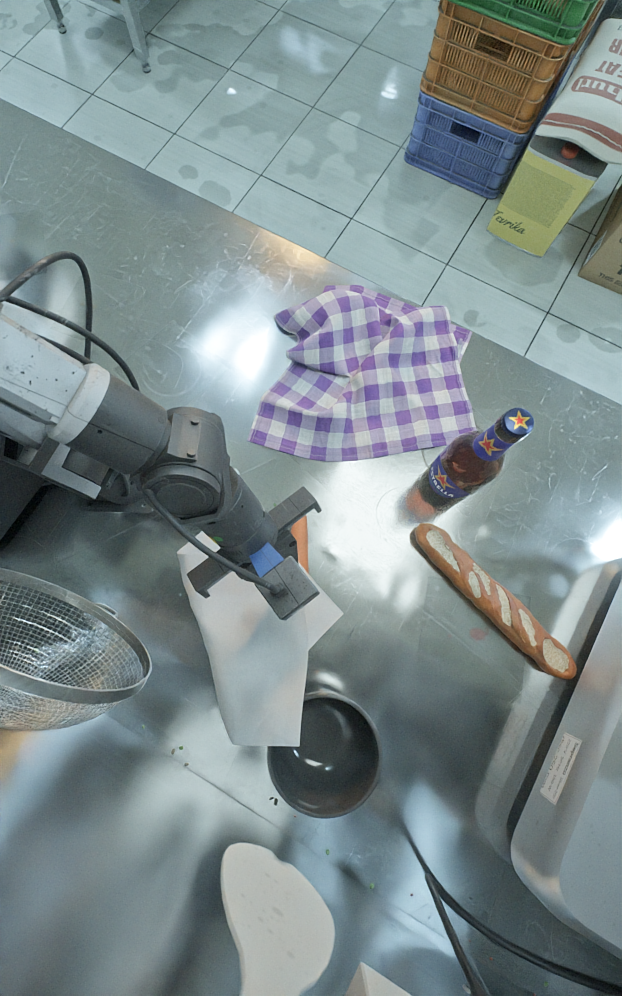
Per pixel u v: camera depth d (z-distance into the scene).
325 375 0.648
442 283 1.683
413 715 0.547
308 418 0.614
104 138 1.830
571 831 0.444
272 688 0.494
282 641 0.525
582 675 0.533
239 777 0.531
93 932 0.270
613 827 0.444
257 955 0.196
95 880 0.307
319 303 0.625
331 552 0.592
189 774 0.521
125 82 1.898
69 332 0.663
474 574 0.561
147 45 1.946
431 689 0.554
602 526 0.602
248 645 0.529
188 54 1.936
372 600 0.578
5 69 1.910
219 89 1.892
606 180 1.796
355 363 0.651
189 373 0.650
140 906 0.307
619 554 0.594
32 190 0.721
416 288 1.678
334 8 2.003
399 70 1.922
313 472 0.617
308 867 0.475
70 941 0.257
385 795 0.527
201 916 0.329
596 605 0.578
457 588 0.582
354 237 1.728
